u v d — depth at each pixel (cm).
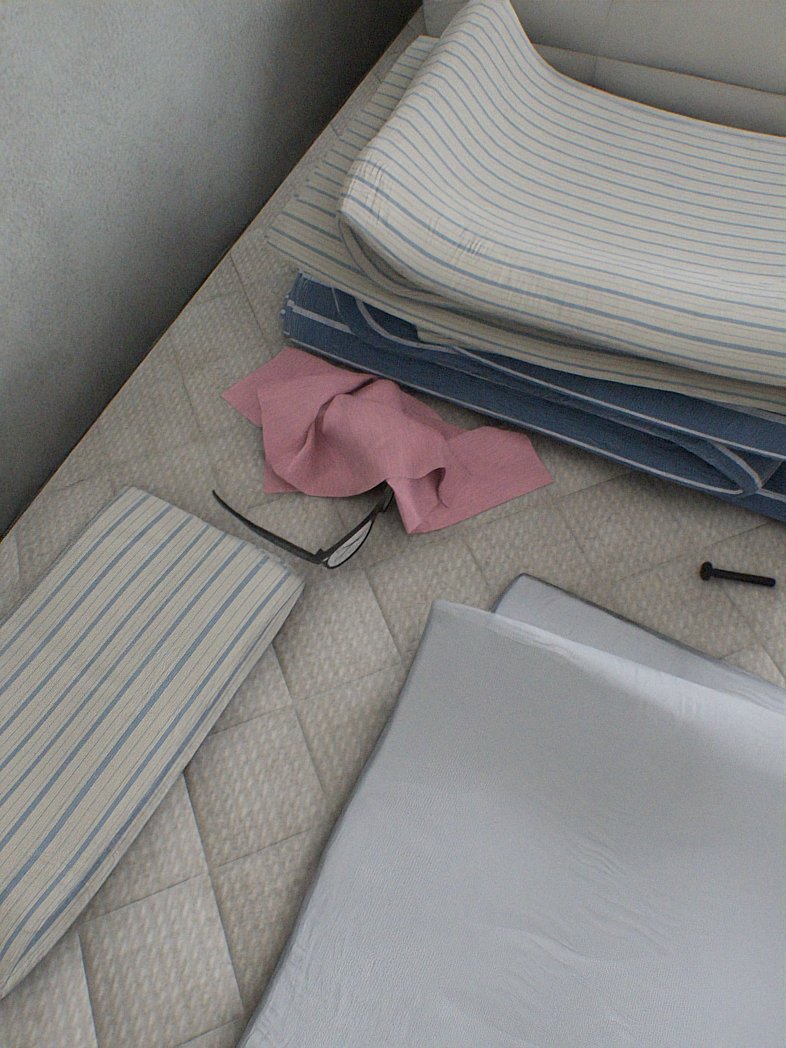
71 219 81.4
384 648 66.5
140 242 93.3
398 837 56.5
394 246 67.6
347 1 120.1
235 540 67.8
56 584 65.4
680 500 73.9
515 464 75.8
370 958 52.9
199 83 93.3
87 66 76.3
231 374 82.1
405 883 54.9
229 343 84.4
